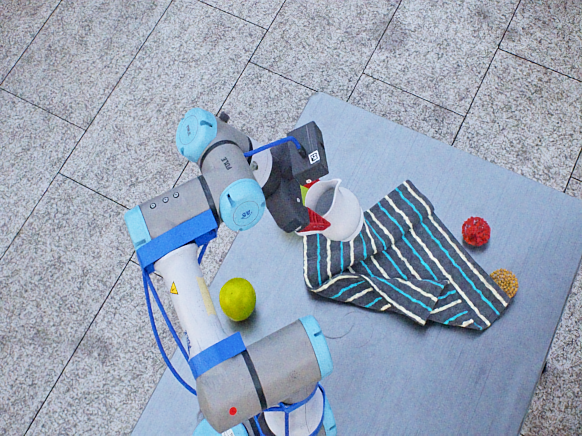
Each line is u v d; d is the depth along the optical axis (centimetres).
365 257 186.1
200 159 141.0
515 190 192.8
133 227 134.0
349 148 200.3
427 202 191.5
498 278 182.5
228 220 135.7
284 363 131.5
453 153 197.8
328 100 206.2
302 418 146.1
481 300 181.7
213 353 131.6
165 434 175.5
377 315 182.9
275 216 152.4
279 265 189.3
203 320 133.1
